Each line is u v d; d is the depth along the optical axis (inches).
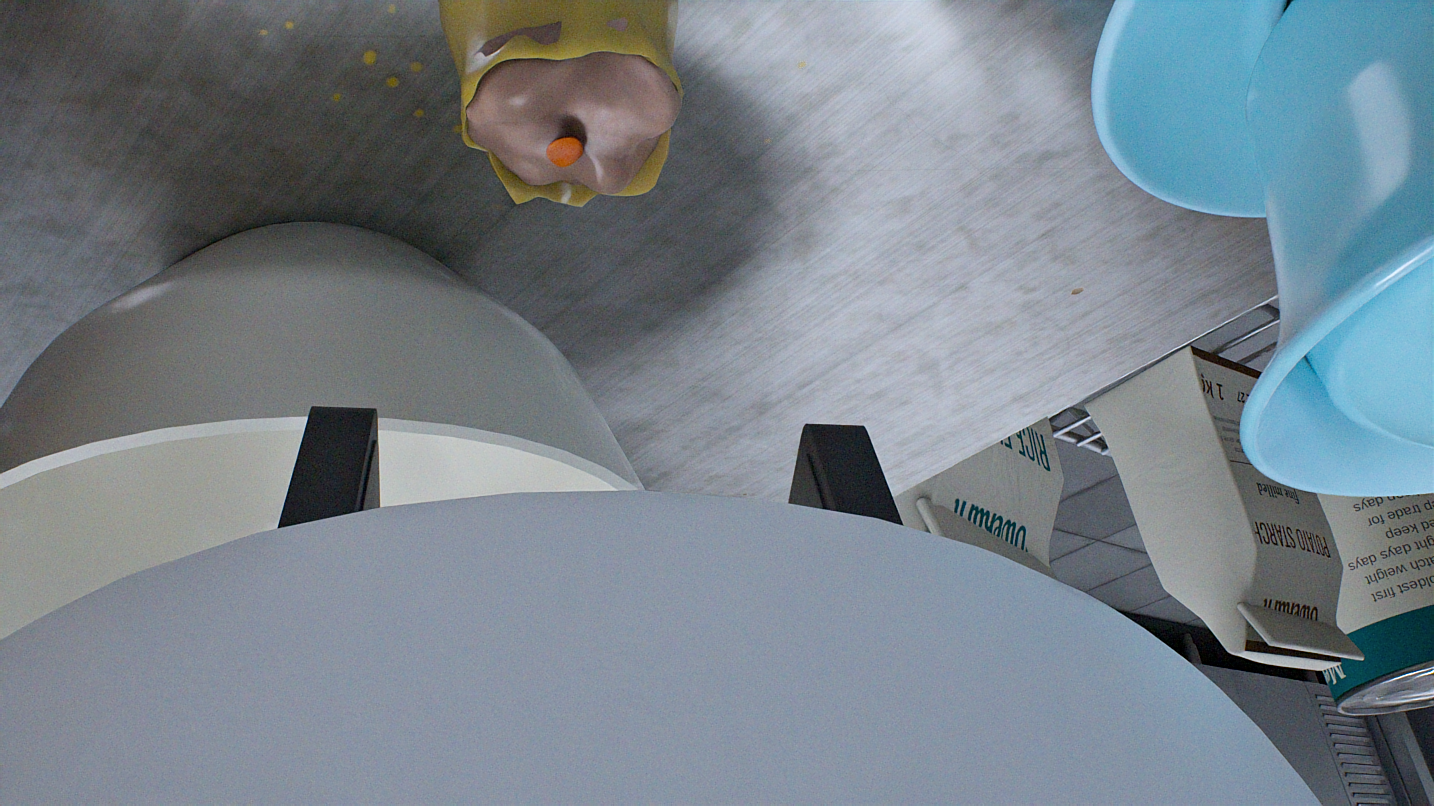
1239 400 30.11
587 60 5.88
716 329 10.32
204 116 7.37
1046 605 2.14
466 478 9.95
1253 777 1.98
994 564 2.24
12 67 6.84
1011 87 8.19
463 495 9.99
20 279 8.44
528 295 9.49
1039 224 9.65
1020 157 8.87
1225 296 11.08
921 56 7.81
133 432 6.12
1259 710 141.98
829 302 10.20
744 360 10.83
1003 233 9.69
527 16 5.99
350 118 7.56
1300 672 165.17
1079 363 11.81
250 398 6.26
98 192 7.81
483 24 6.10
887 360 11.21
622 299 9.72
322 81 7.26
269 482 9.81
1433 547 32.65
